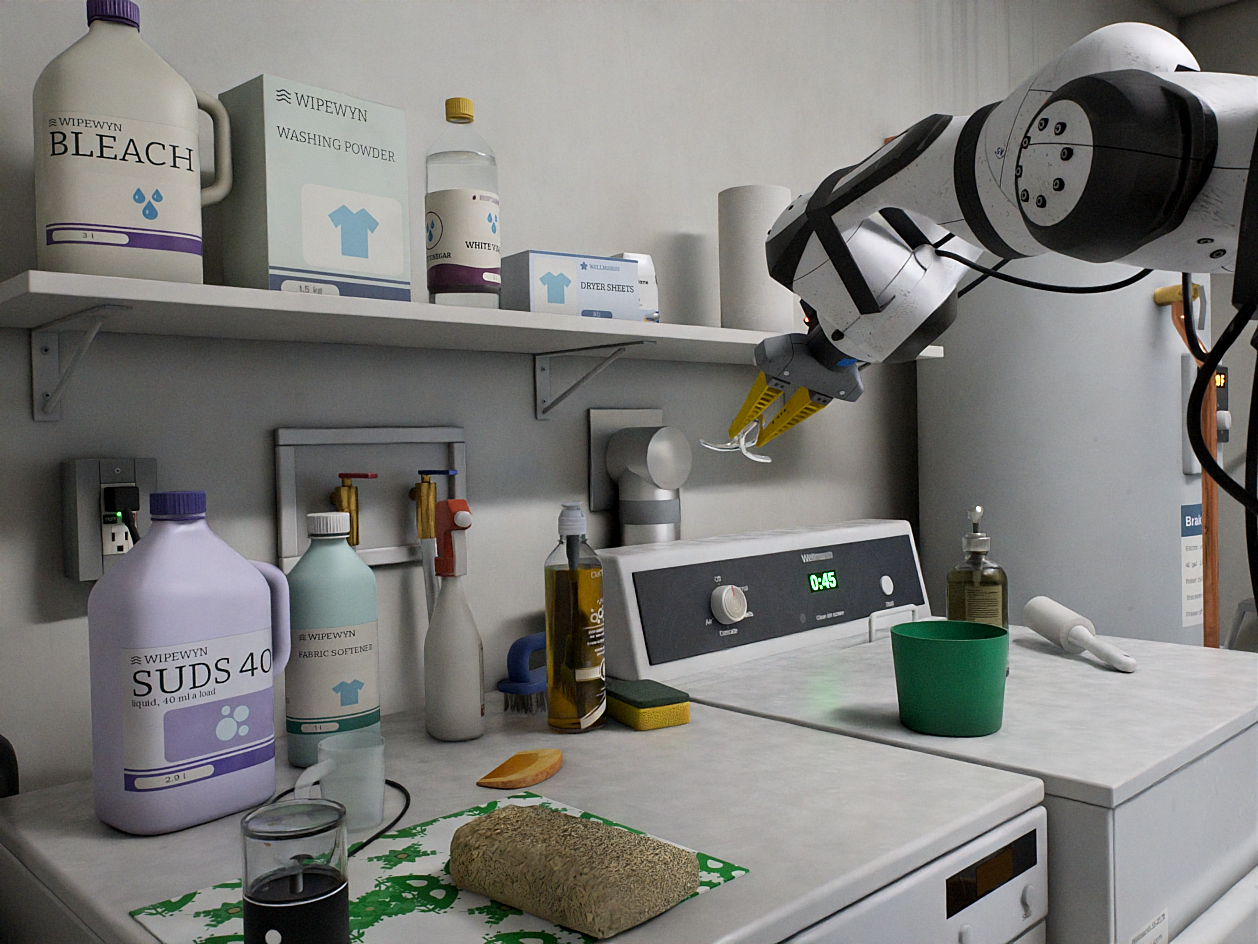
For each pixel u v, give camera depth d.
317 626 1.024
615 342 1.370
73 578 1.071
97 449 1.117
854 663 1.449
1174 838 1.030
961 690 1.076
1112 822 0.932
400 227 1.161
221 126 1.047
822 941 0.722
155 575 0.863
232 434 1.216
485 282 1.207
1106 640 1.568
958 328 1.863
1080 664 1.410
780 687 1.319
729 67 1.801
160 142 0.970
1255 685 1.273
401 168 1.162
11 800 0.954
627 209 1.639
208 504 1.197
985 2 2.394
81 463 1.059
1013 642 1.569
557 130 1.544
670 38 1.704
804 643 1.574
